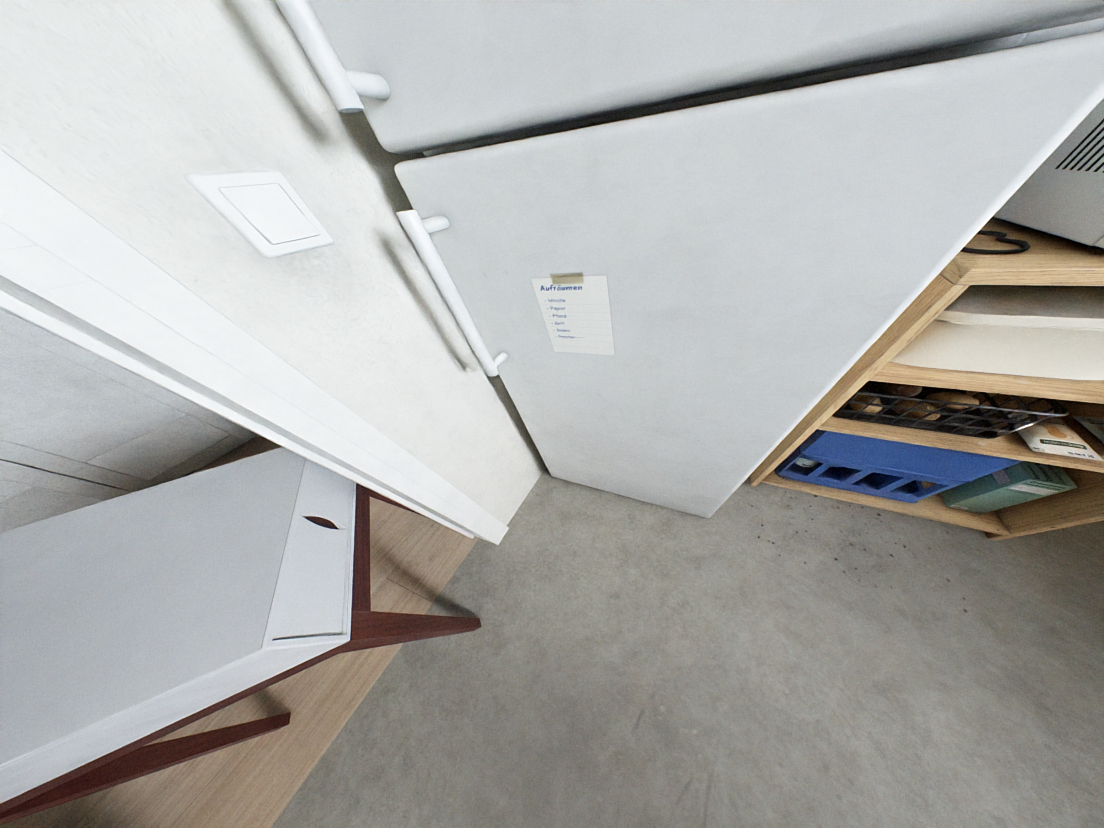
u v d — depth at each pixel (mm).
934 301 415
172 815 580
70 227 202
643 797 539
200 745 522
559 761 582
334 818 557
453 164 304
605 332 421
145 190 231
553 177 283
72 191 206
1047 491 671
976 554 782
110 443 1120
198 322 265
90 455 1088
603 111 241
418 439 547
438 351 533
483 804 551
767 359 368
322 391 369
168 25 221
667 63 203
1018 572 742
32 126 190
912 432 638
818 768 544
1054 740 540
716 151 231
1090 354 441
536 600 807
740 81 203
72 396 1025
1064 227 393
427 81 256
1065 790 500
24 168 185
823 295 288
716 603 758
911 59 201
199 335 267
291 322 334
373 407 450
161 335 249
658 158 246
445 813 548
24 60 183
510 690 670
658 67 206
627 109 245
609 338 428
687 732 594
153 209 237
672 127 228
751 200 248
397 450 495
